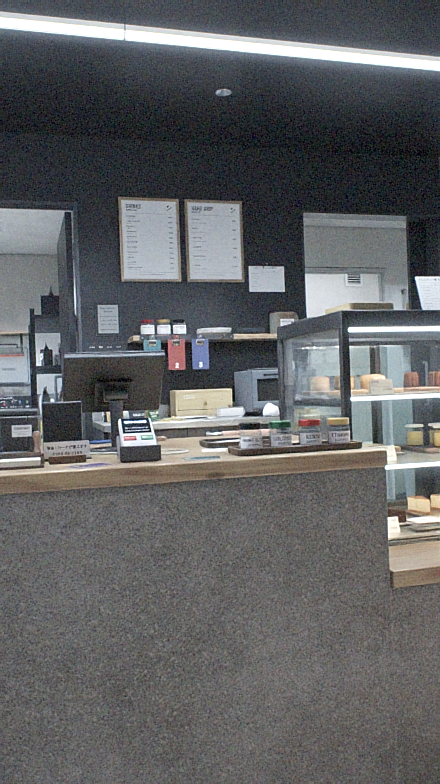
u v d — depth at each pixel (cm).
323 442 173.2
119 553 147.2
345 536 161.1
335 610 160.3
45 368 473.6
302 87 322.6
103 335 375.4
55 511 143.7
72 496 144.6
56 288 692.0
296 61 296.3
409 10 258.7
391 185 423.4
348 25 268.0
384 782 163.4
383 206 421.9
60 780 143.7
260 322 400.5
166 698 149.7
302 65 300.3
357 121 367.2
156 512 149.3
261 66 299.8
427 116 363.8
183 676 150.7
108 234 377.6
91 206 375.3
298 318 406.8
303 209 408.0
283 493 157.1
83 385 187.4
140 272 380.7
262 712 155.4
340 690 160.5
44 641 143.0
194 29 266.8
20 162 365.6
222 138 385.1
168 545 150.0
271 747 156.0
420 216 427.9
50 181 369.6
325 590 159.7
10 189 364.2
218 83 315.1
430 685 166.8
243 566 154.5
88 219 374.8
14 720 141.3
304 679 158.2
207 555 152.3
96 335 374.3
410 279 441.6
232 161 396.6
